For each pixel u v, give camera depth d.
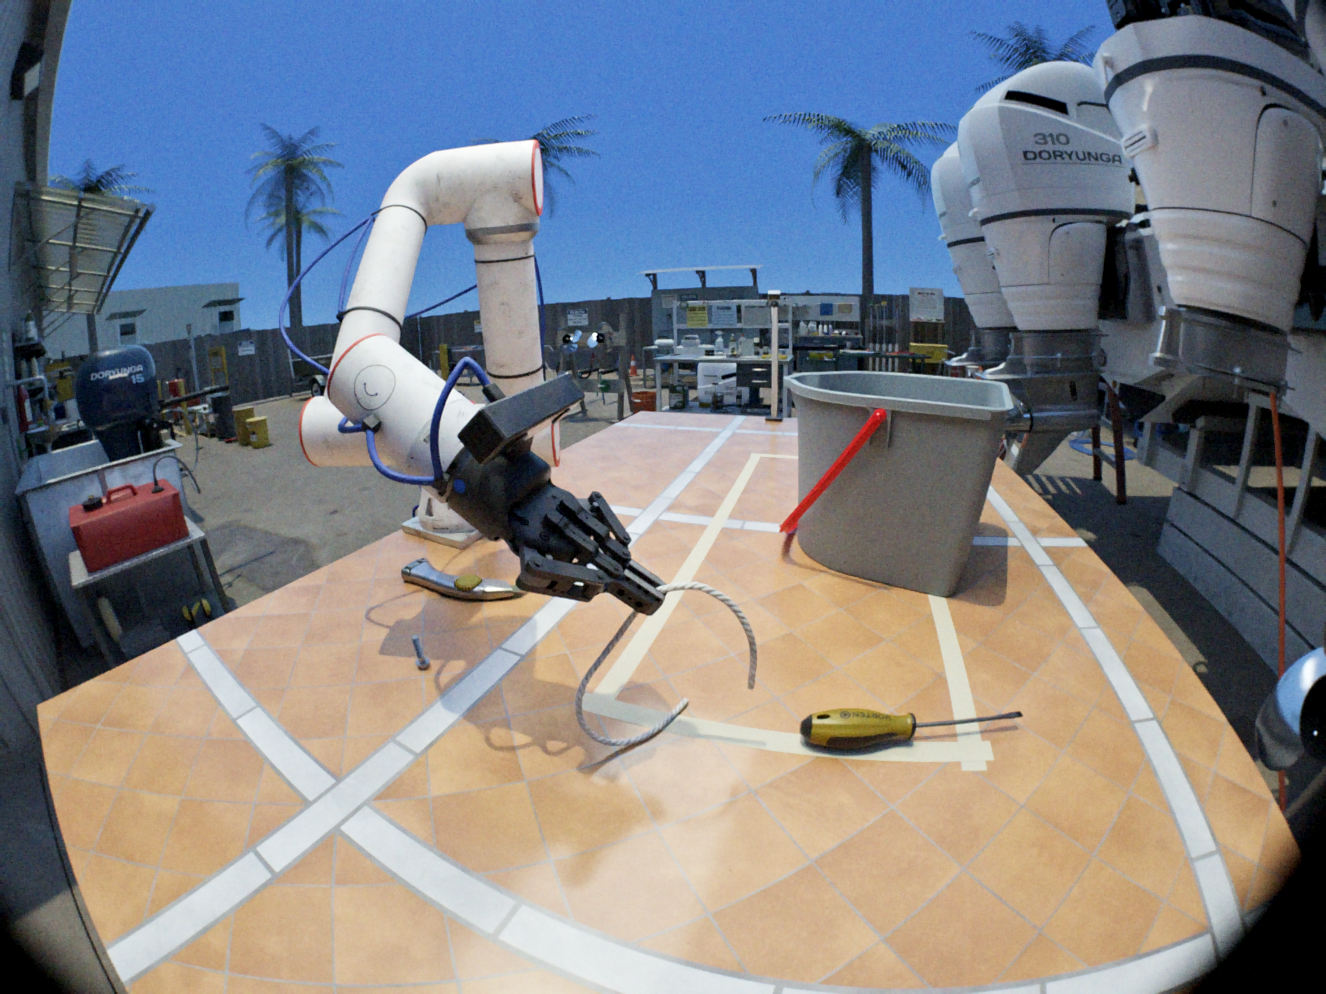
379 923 0.157
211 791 0.215
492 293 0.667
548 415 0.323
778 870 0.212
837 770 0.294
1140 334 1.352
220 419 5.475
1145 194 0.563
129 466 1.316
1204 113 0.321
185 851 0.147
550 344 12.426
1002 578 0.517
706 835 0.252
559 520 0.332
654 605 0.332
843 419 0.576
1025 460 1.798
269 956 0.100
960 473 0.476
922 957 0.114
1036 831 0.168
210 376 8.179
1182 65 0.312
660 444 1.372
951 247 2.314
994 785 0.227
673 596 0.597
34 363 1.635
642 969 0.147
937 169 2.188
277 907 0.140
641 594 0.328
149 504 1.150
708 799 0.286
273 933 0.119
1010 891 0.132
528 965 0.147
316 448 0.429
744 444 1.331
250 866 0.164
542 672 0.453
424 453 0.325
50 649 0.815
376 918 0.160
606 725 0.376
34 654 0.639
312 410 0.432
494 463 0.328
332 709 0.359
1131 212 1.176
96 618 1.016
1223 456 1.459
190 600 1.472
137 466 1.354
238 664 0.389
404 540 0.768
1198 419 1.246
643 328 11.275
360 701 0.379
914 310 8.476
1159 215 0.532
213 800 0.207
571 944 0.165
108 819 0.128
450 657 0.469
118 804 0.148
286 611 0.515
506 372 0.718
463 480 0.323
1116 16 0.440
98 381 1.319
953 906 0.142
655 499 0.950
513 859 0.231
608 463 1.208
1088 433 3.817
